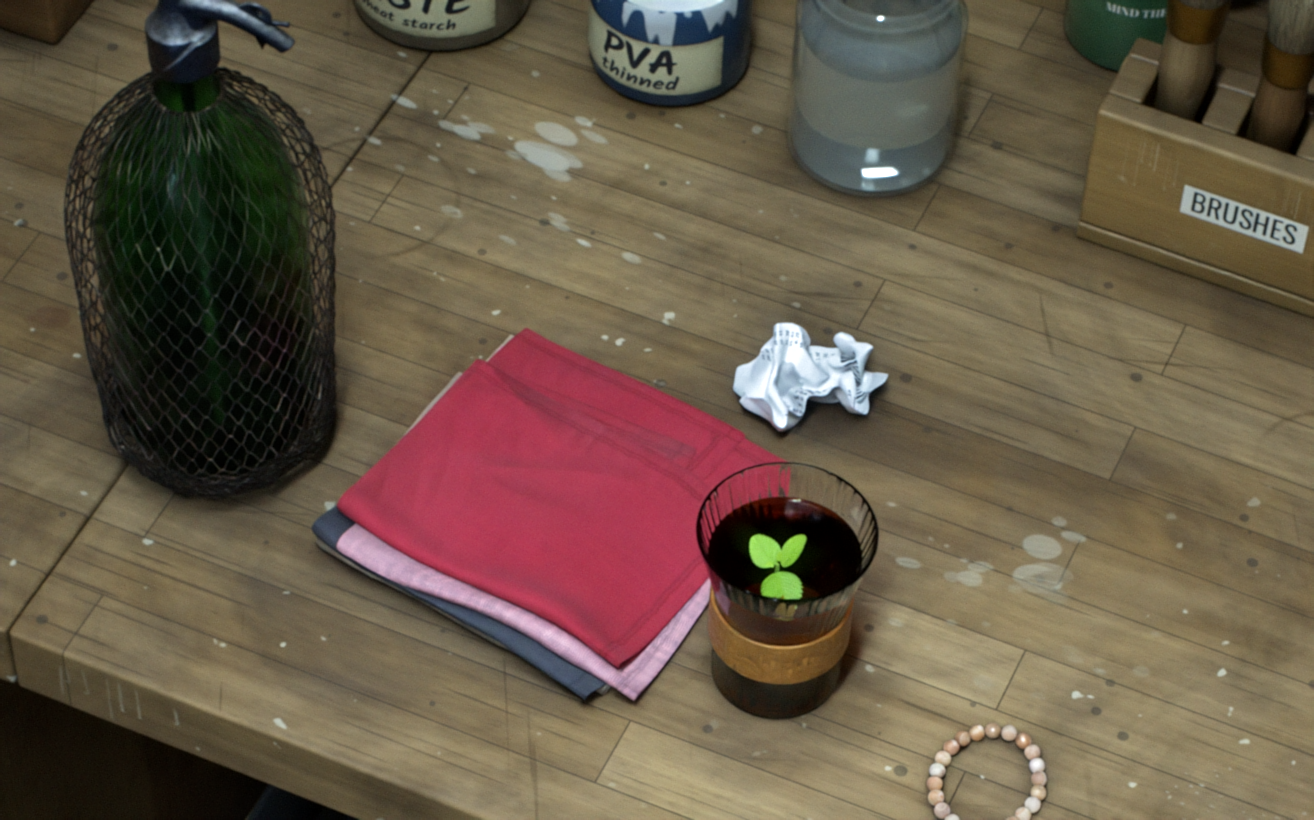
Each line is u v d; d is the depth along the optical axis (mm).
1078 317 1873
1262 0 2033
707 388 1830
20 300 1847
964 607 1751
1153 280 1892
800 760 1691
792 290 1875
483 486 1761
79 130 1925
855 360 1819
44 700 2134
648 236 1894
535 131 1939
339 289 1861
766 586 1638
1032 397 1837
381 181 1910
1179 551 1779
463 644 1723
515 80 1963
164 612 1727
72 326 1837
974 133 1954
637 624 1723
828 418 1821
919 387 1837
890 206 1916
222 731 1702
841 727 1703
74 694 1734
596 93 1959
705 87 1942
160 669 1706
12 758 2120
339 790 1699
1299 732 1714
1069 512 1791
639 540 1747
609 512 1754
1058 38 2004
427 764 1679
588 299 1864
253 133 1608
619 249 1887
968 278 1886
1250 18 2023
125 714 1728
